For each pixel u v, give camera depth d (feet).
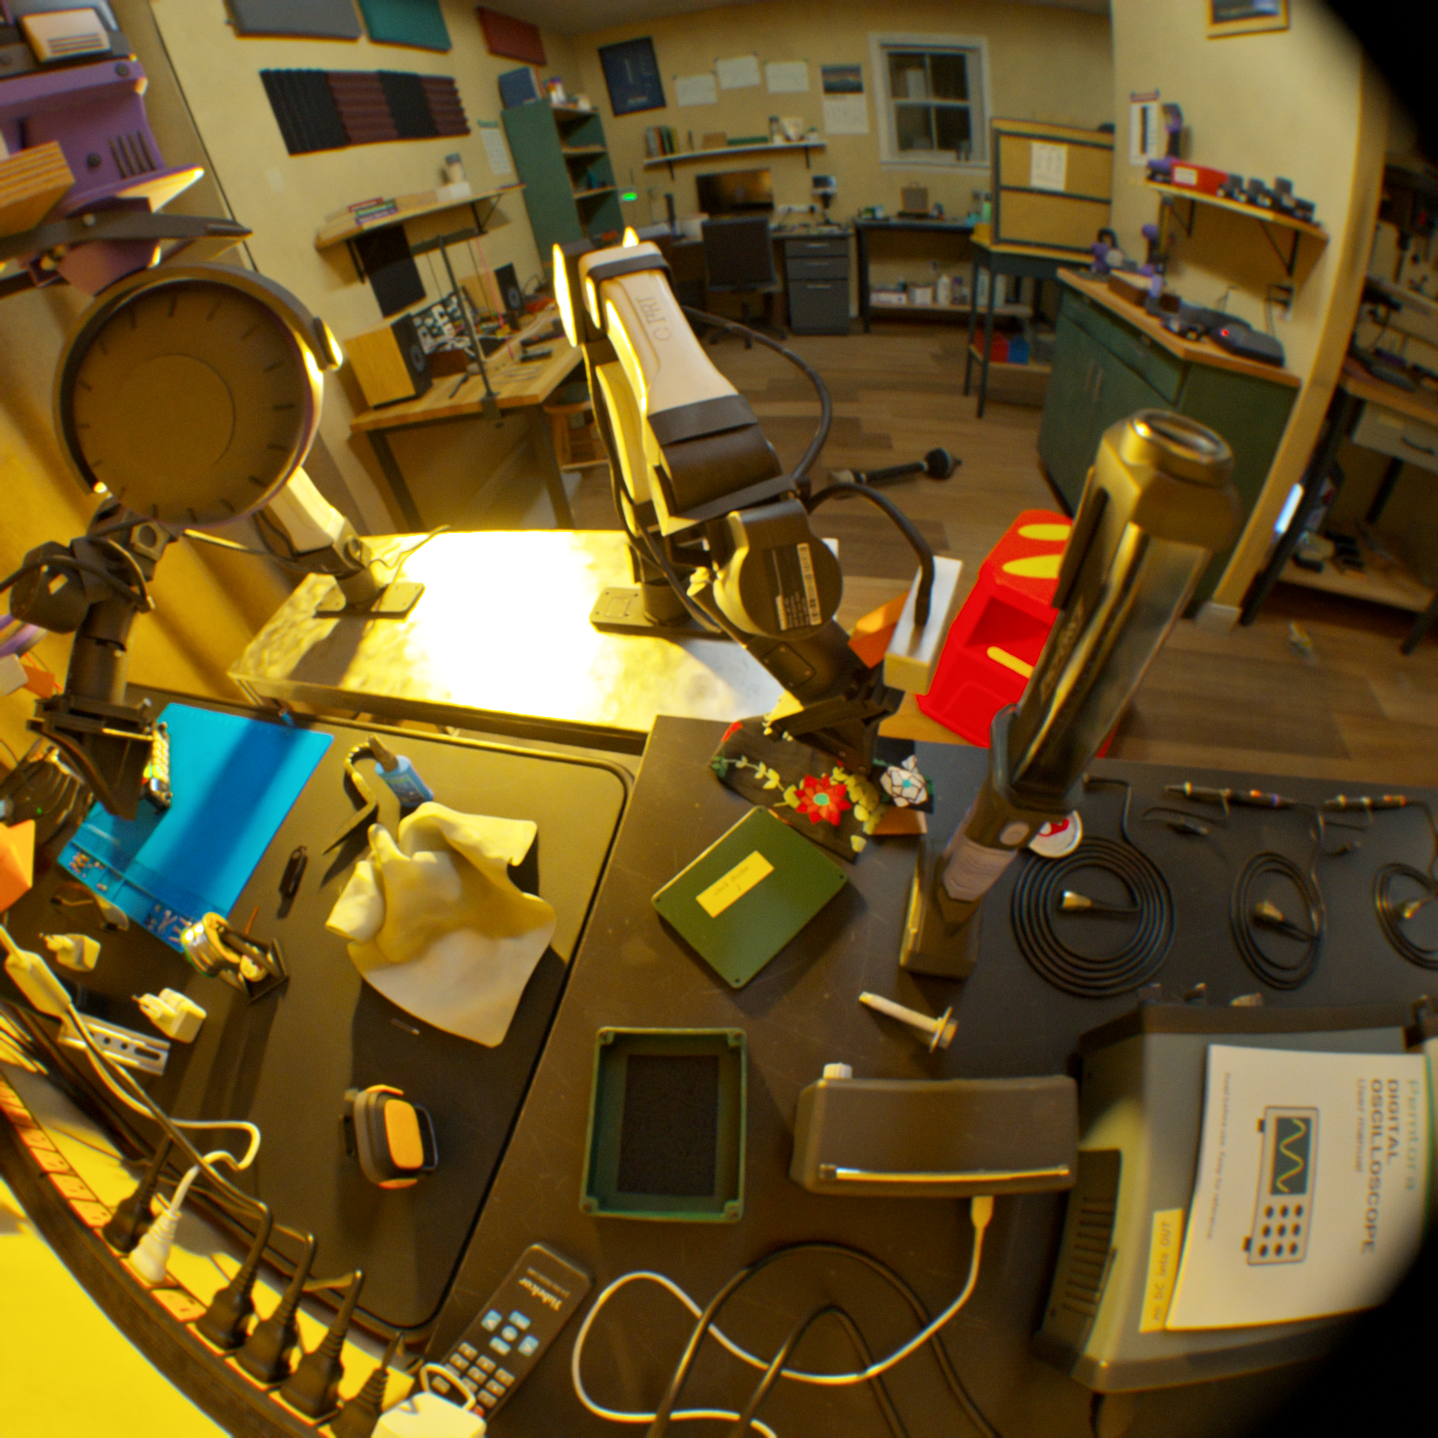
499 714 2.259
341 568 2.687
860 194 9.863
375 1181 0.963
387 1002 1.525
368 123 4.760
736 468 1.086
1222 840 0.963
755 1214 0.843
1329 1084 0.350
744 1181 0.832
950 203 9.137
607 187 9.716
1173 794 1.102
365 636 2.808
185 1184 0.794
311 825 2.044
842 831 1.362
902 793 1.264
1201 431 0.363
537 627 2.531
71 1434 0.235
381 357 5.122
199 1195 1.160
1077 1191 0.605
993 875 0.901
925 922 1.069
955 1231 0.696
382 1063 1.399
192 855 2.056
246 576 4.575
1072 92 5.836
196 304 0.670
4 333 2.316
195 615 4.158
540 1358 0.700
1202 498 0.340
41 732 1.327
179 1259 0.898
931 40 6.443
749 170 9.969
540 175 7.815
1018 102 6.646
